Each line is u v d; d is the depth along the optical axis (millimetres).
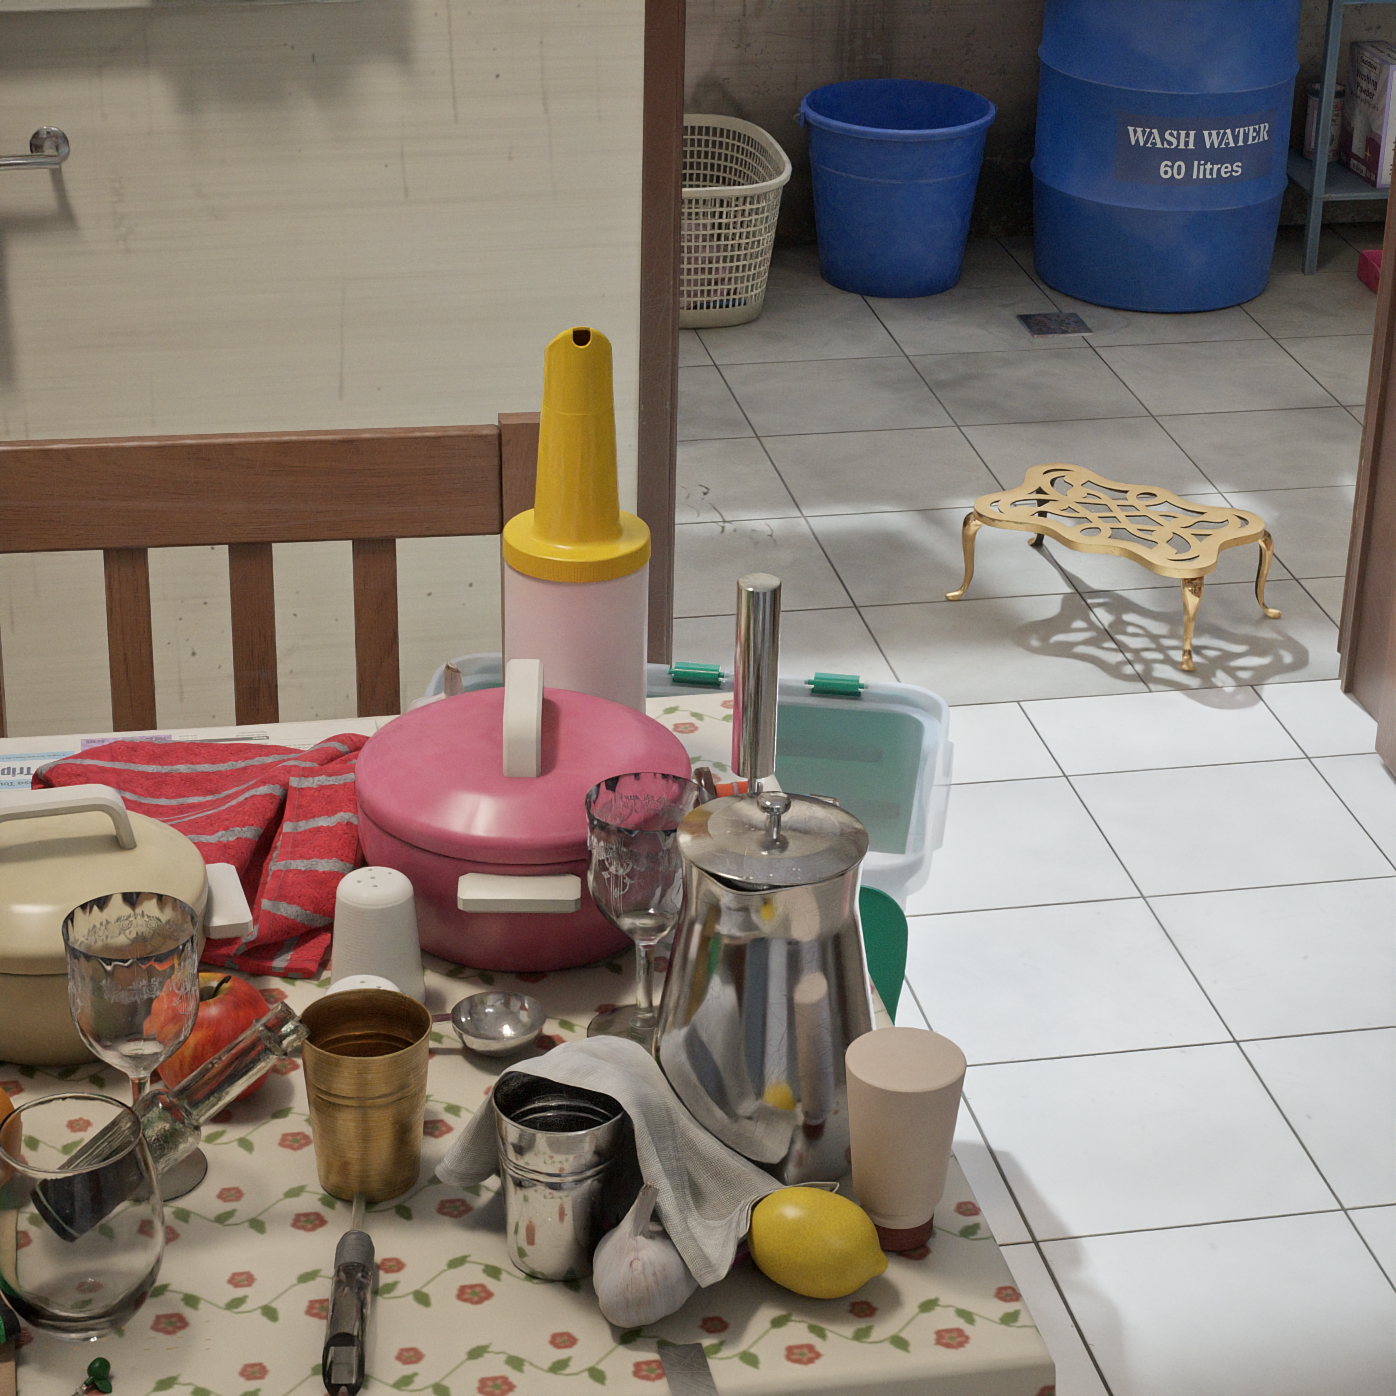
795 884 1693
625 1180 1747
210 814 2031
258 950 1975
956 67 5532
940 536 4507
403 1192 1762
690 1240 1652
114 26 3281
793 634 4214
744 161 5432
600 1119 1715
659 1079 1767
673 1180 1701
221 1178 1774
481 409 3536
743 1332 1663
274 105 3348
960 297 5392
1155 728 3996
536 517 2108
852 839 1730
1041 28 5532
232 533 2409
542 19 3364
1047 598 4331
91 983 1693
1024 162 5631
